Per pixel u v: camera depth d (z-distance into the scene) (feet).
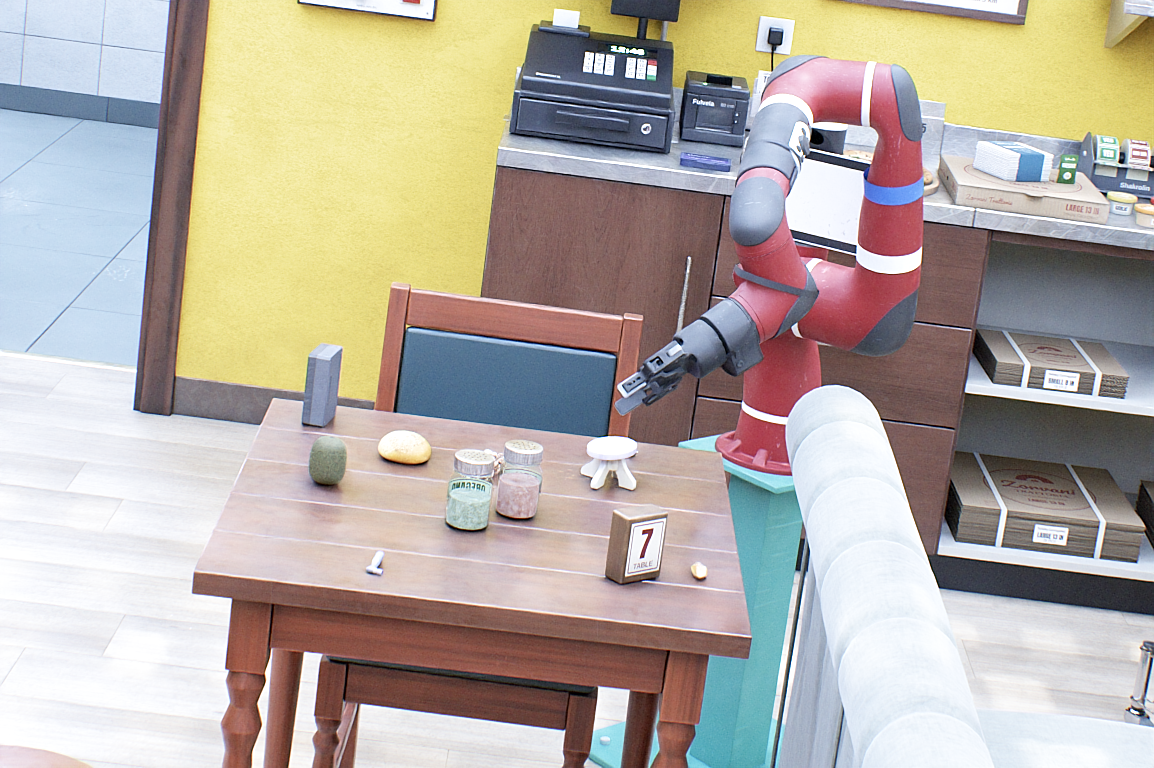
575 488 10.563
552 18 17.500
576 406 12.050
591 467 10.732
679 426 16.151
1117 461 18.150
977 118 17.657
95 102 28.646
